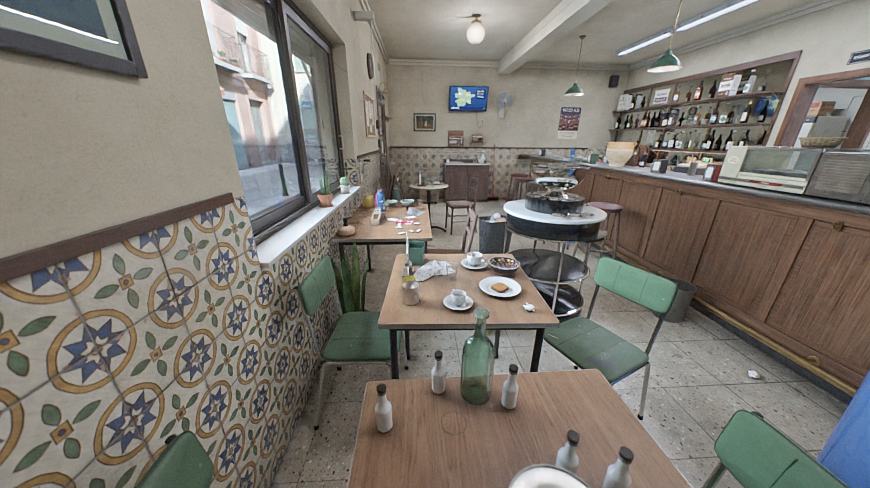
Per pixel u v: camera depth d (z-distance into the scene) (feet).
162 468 1.789
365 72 11.742
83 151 1.819
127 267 2.085
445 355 6.467
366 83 11.941
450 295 4.089
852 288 5.216
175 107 2.516
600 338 4.786
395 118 20.931
